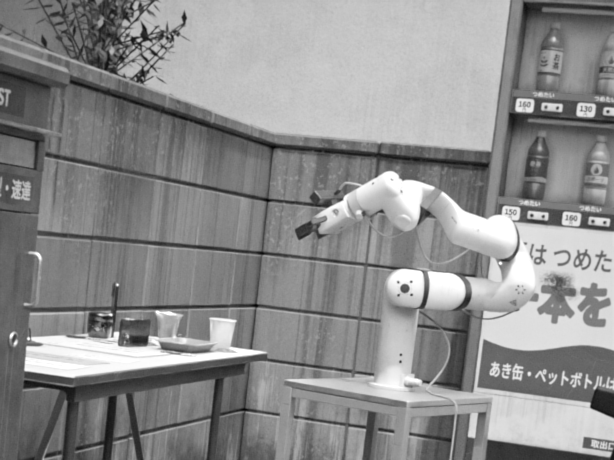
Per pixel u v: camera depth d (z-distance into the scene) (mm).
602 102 4120
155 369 3092
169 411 4656
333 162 5207
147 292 4338
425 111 5437
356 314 5222
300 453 5330
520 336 4244
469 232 3545
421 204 3559
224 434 5221
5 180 2337
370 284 5197
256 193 5181
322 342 5270
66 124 3670
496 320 4264
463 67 5379
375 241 5180
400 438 3429
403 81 5456
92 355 3170
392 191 3497
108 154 3937
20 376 2485
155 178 4292
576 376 4201
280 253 5299
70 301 3839
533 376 4241
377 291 5191
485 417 3775
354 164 5182
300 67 5580
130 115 4040
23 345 2479
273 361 5344
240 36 5649
